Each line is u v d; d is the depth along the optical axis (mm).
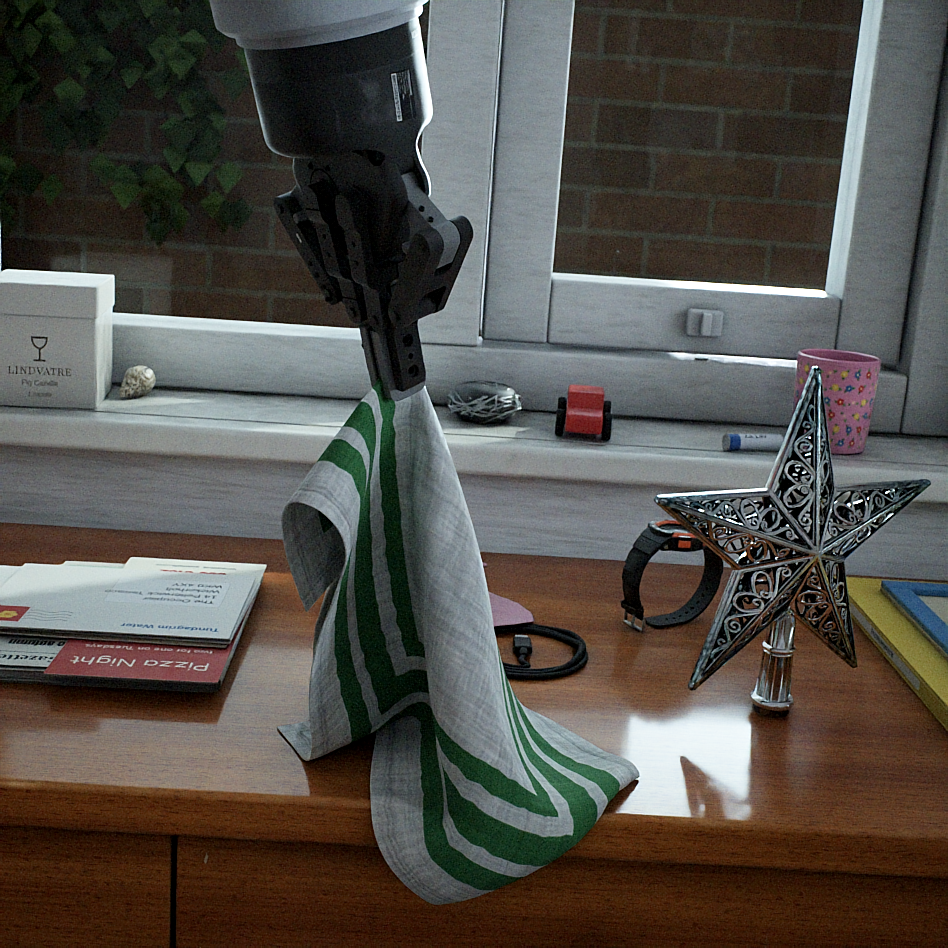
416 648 676
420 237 528
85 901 657
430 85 1073
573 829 615
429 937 663
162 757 658
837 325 1148
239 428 999
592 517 1051
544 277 1134
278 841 649
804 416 729
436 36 1063
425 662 678
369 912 659
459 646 599
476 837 594
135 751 663
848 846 636
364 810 629
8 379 1013
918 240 1135
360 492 583
